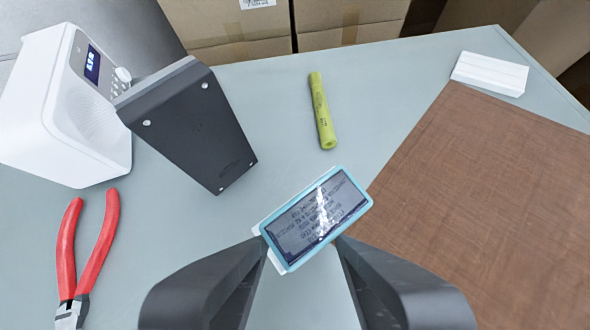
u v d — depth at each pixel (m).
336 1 0.597
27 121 0.175
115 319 0.190
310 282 0.192
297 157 0.255
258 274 0.114
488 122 0.256
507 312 0.169
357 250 0.099
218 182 0.223
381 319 0.090
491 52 0.315
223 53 0.694
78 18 0.538
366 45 0.346
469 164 0.232
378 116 0.275
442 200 0.216
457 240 0.196
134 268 0.210
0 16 0.388
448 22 0.848
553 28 0.614
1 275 0.217
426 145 0.247
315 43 0.703
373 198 0.223
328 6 0.606
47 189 0.263
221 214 0.229
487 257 0.188
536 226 0.197
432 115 0.267
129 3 0.732
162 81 0.136
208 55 0.693
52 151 0.190
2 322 0.197
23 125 0.174
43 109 0.182
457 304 0.060
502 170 0.226
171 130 0.146
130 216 0.237
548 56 0.705
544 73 0.287
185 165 0.175
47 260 0.221
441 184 0.224
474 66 0.290
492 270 0.183
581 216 0.198
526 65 0.296
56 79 0.204
